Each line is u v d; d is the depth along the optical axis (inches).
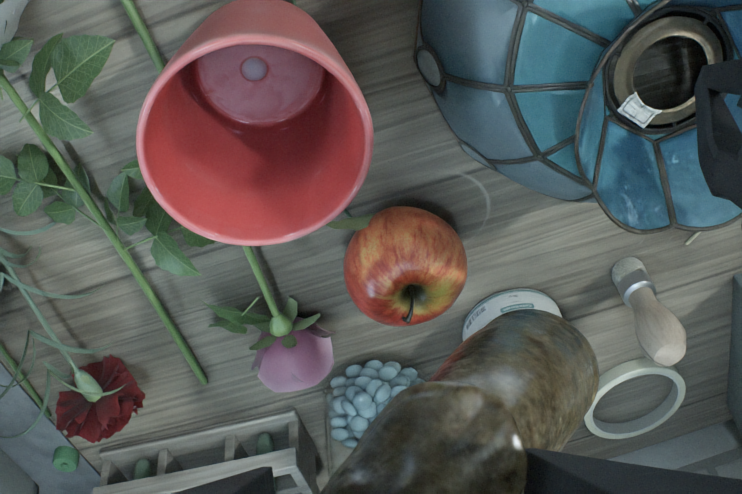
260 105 16.80
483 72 15.06
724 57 17.41
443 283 17.63
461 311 21.66
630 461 27.72
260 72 16.21
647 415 25.62
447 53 15.44
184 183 14.71
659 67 17.46
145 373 22.00
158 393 22.57
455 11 14.81
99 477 24.93
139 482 22.46
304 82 16.57
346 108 14.80
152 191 13.82
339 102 15.47
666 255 21.17
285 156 16.33
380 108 17.51
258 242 14.77
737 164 8.10
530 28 14.14
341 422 22.09
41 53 14.36
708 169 9.96
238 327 20.11
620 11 13.70
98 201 18.24
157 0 15.36
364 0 15.88
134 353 21.46
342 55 16.61
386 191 18.93
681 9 13.63
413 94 17.37
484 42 14.65
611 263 21.13
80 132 14.32
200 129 15.98
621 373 23.52
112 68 16.18
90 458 24.25
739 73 9.63
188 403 22.95
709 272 21.77
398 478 3.73
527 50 14.41
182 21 15.72
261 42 12.31
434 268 17.44
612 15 13.75
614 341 23.13
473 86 15.42
